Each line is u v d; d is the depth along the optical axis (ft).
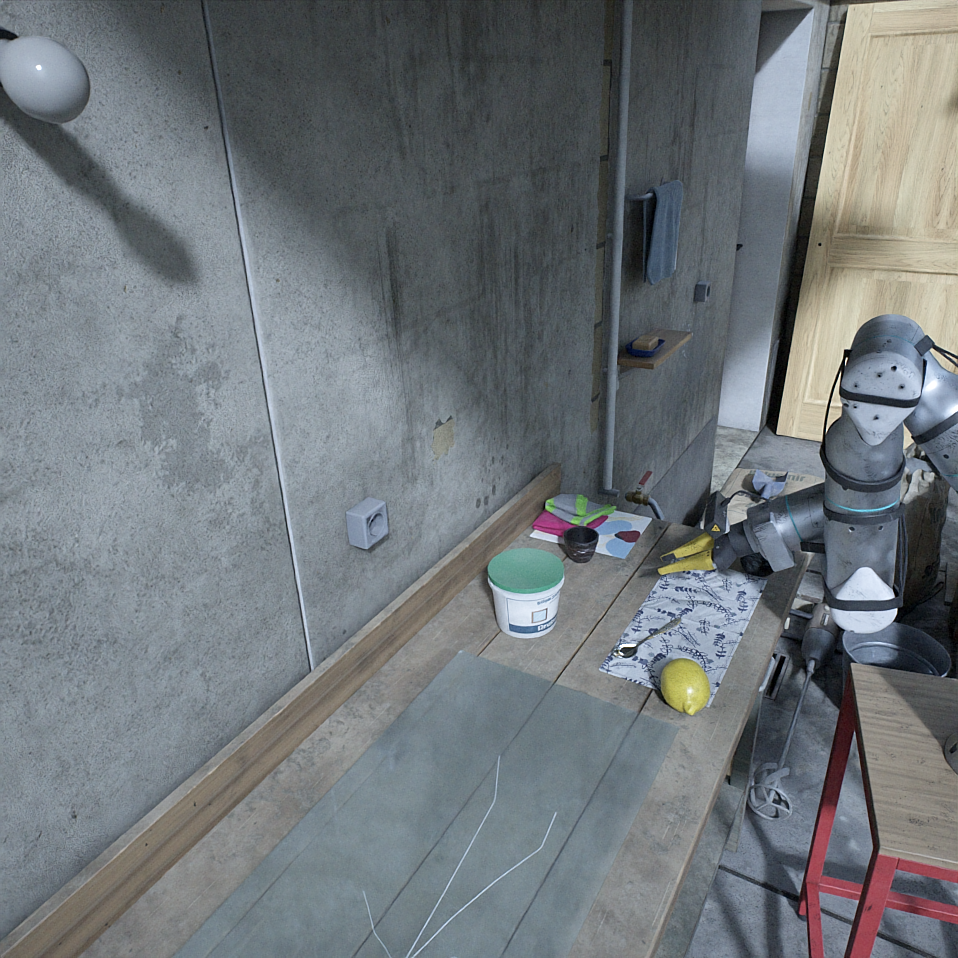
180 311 2.995
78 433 2.730
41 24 2.363
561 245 5.741
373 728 4.066
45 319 2.551
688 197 8.095
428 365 4.539
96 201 2.621
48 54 1.893
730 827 5.888
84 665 2.936
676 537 5.693
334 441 3.940
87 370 2.712
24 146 2.390
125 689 3.121
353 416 4.032
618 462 7.828
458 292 4.662
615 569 5.339
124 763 3.190
